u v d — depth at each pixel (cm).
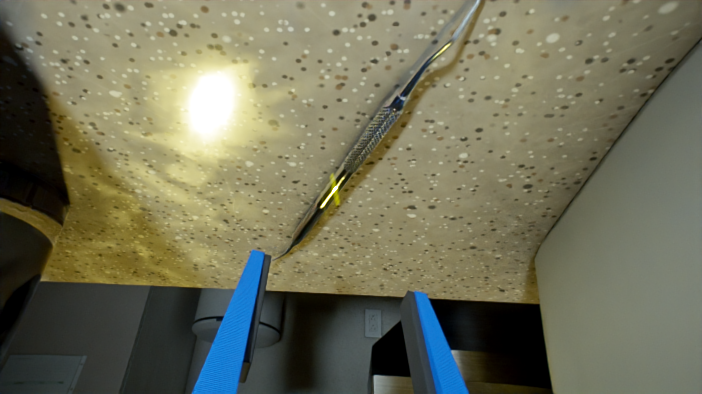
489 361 85.7
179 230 21.4
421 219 18.9
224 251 23.0
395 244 21.0
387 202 18.0
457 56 11.8
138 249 23.5
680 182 10.7
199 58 12.5
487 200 17.4
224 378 8.2
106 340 143.9
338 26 11.3
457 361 86.0
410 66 12.2
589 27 10.9
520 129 14.0
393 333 90.5
